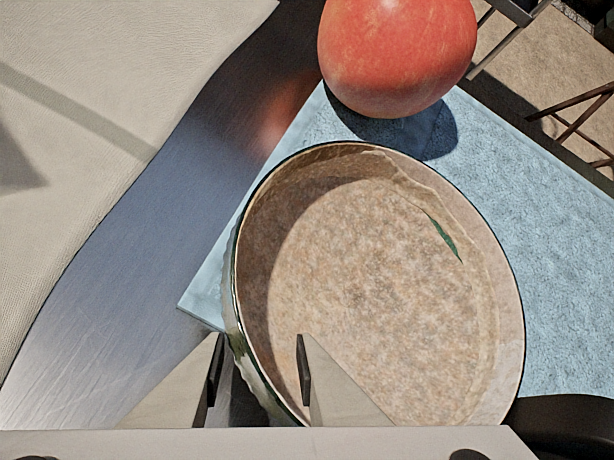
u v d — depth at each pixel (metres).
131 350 0.163
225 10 0.253
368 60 0.204
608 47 2.700
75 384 0.152
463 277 0.207
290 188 0.187
